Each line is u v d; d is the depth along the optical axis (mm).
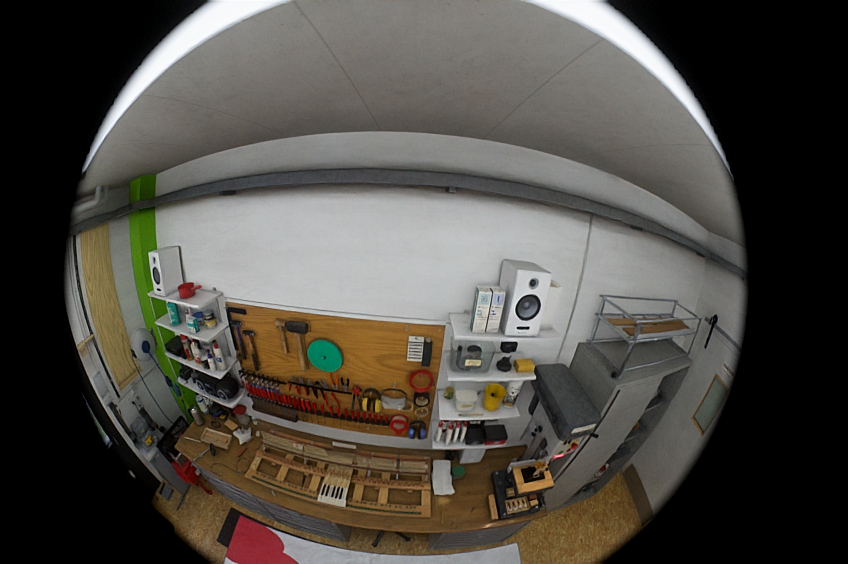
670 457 884
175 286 1310
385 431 1677
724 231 611
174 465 1099
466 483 1412
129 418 965
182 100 366
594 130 589
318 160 1170
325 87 573
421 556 858
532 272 1029
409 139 1122
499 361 1282
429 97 660
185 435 1278
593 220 1170
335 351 1439
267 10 169
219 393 1420
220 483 1221
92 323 727
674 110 190
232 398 1505
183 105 399
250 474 1206
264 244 1318
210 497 1275
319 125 970
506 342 1226
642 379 932
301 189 1218
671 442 1004
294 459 1488
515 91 513
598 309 1329
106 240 924
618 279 1260
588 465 1203
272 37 264
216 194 1234
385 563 791
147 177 1077
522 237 1235
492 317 1138
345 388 1536
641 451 1454
